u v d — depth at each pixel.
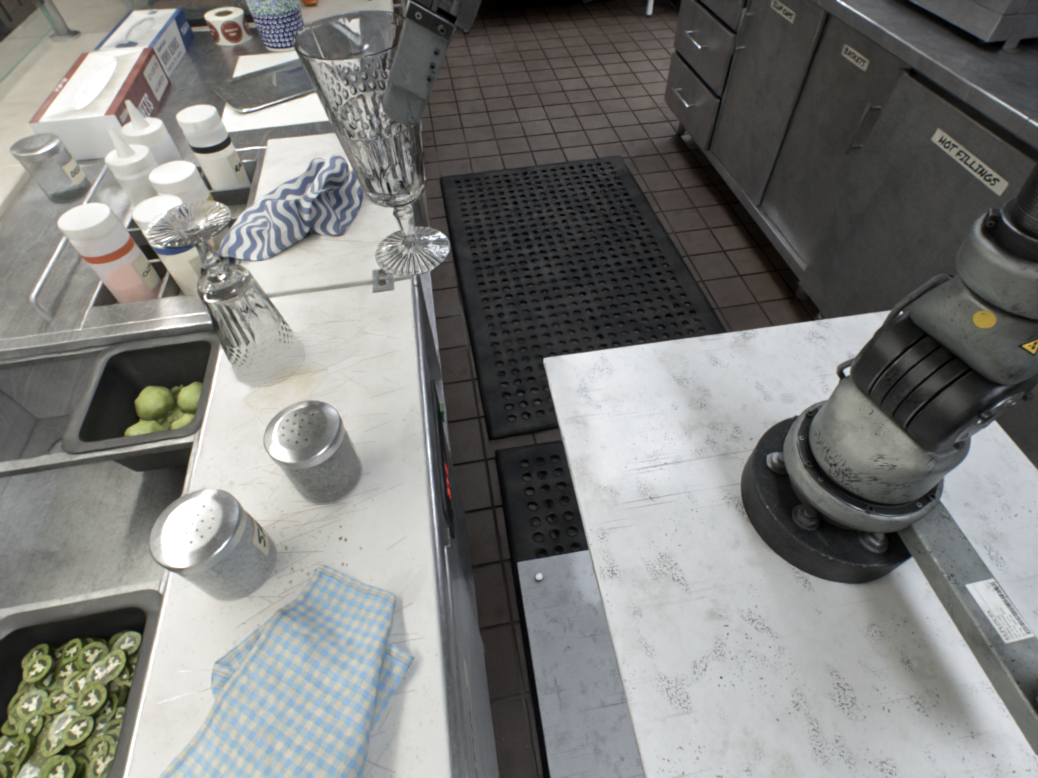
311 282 0.766
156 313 0.753
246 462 0.585
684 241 2.286
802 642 0.495
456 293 2.096
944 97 1.266
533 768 1.163
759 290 2.093
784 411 0.656
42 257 0.832
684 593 0.523
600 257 2.206
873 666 0.483
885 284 1.514
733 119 2.198
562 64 3.413
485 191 2.511
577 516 1.506
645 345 0.725
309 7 1.510
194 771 0.403
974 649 0.426
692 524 0.567
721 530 0.563
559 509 1.519
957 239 1.279
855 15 1.462
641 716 0.460
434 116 2.997
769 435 0.581
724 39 2.125
